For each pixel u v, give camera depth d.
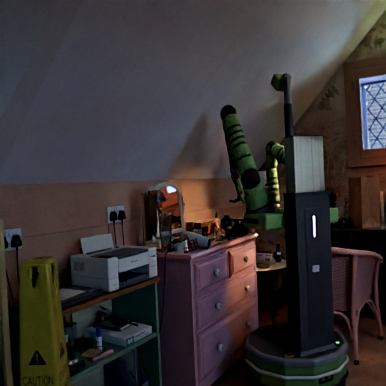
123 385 2.182
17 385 1.747
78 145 2.026
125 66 1.861
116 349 1.967
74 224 2.206
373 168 3.618
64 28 1.495
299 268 2.164
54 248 2.082
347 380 2.405
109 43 1.698
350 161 3.689
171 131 2.539
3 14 1.583
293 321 2.215
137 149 2.420
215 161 3.332
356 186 3.145
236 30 2.248
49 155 1.930
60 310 1.401
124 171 2.494
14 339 1.748
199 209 3.338
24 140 1.750
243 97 2.873
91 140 2.069
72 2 1.441
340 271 2.726
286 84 2.385
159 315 2.378
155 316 2.187
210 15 2.010
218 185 3.634
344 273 2.714
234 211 3.951
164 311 2.357
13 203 1.888
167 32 1.890
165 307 2.352
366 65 3.595
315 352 2.176
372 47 3.604
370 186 3.072
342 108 3.766
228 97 2.726
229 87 2.641
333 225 3.259
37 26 1.453
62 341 1.385
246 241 2.877
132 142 2.333
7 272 1.842
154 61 1.973
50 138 1.854
